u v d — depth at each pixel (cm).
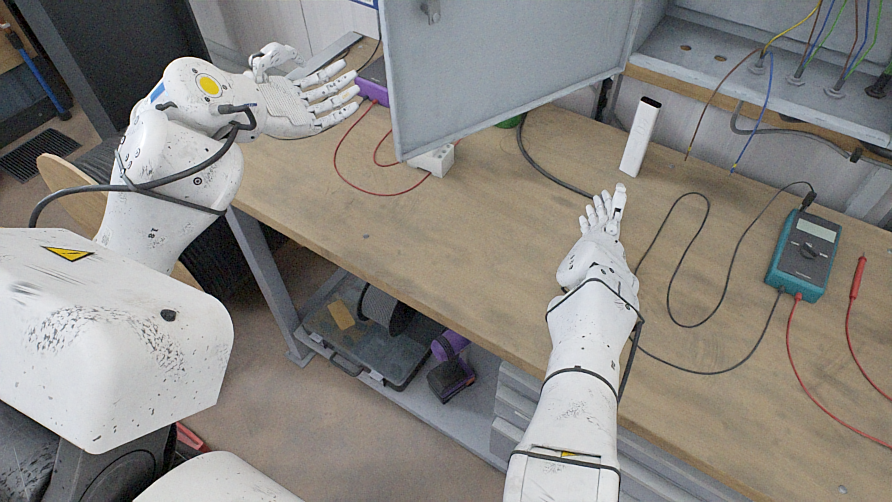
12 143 259.3
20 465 19.7
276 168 116.5
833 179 132.4
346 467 165.5
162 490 22.4
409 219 107.3
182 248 57.4
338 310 171.3
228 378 183.8
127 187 49.9
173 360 21.2
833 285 97.0
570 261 78.0
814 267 94.3
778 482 76.3
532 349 89.6
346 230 105.6
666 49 95.0
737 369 87.1
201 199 55.3
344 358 168.3
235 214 129.8
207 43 249.1
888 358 88.0
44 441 20.2
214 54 251.1
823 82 88.9
